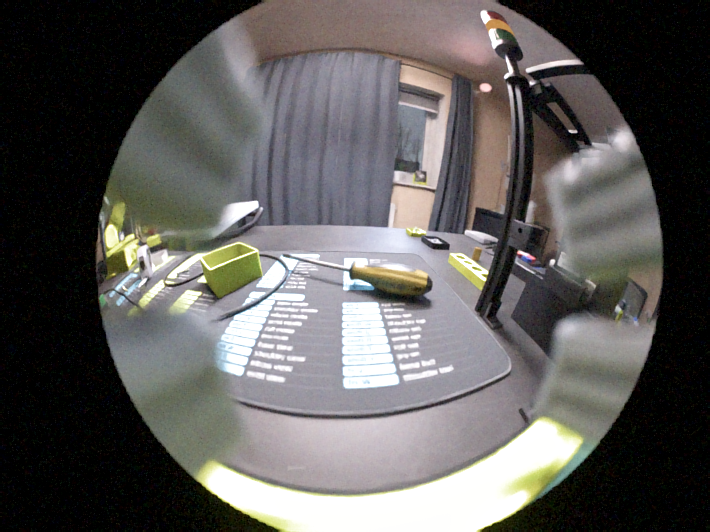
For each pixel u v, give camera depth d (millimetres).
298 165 1227
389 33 570
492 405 85
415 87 1151
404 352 137
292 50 652
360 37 632
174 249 266
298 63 740
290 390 90
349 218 1501
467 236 632
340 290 216
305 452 53
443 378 112
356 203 1434
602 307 61
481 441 59
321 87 925
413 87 1157
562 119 783
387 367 121
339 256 317
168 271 167
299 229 492
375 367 121
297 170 1241
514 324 173
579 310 87
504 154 1513
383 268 206
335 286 223
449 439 67
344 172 1300
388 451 62
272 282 211
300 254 309
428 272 288
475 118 1308
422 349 140
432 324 172
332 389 98
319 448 58
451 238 560
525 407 69
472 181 1616
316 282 227
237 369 89
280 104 911
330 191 1353
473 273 271
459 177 1439
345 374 112
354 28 491
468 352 135
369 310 186
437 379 111
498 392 94
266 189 1252
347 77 925
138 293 79
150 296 96
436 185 1644
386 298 210
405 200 1607
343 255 323
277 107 923
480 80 1010
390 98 1060
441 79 1080
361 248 378
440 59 863
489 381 103
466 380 108
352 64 849
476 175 1592
